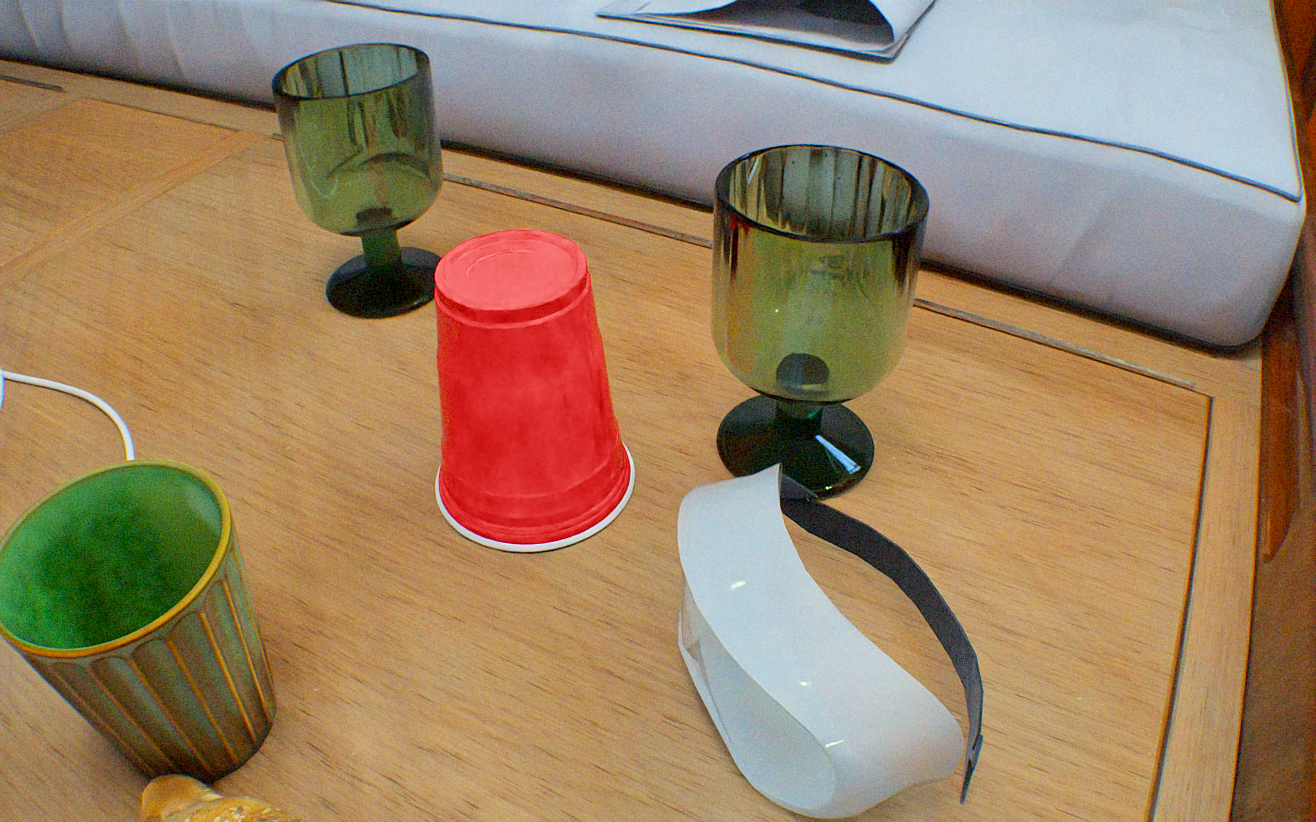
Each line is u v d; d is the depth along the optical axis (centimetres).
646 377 52.1
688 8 61.5
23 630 27.7
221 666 30.0
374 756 34.3
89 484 31.4
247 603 31.5
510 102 68.1
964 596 40.7
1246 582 41.0
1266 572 39.6
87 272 60.7
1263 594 38.9
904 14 58.0
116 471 31.8
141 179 71.8
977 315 57.2
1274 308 55.8
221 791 32.7
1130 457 47.6
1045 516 44.3
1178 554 42.4
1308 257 50.8
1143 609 39.9
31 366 52.5
